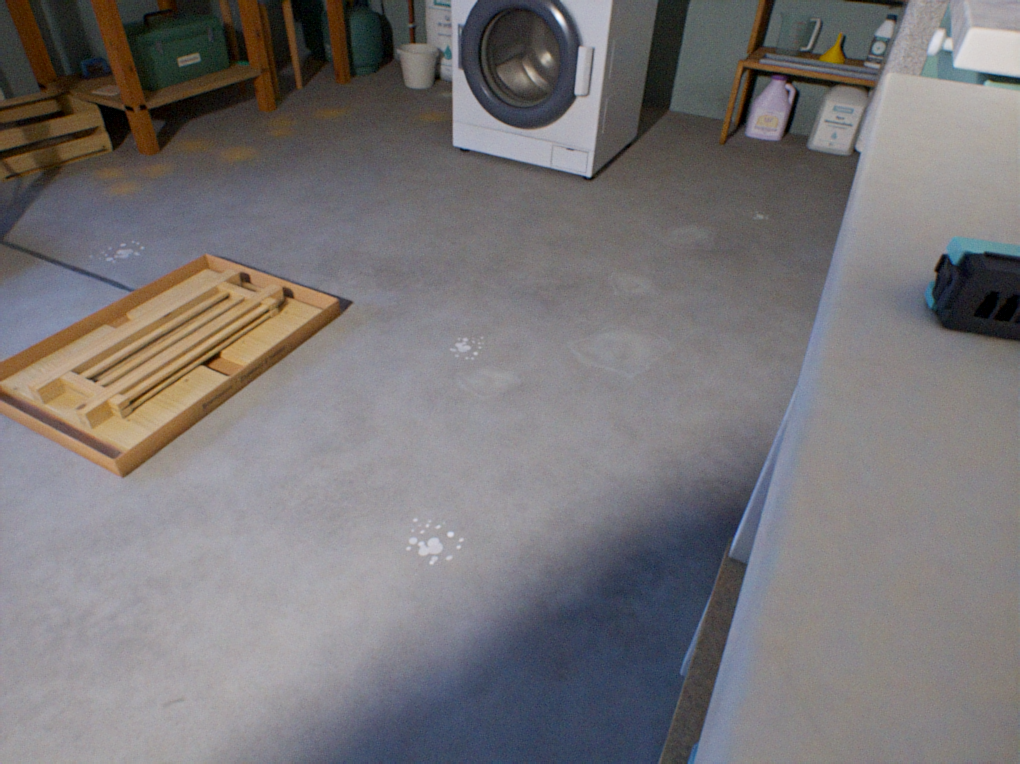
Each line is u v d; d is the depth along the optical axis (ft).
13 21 8.005
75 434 4.414
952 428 0.615
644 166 8.585
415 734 3.026
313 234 6.779
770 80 9.630
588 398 4.921
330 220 7.041
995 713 0.409
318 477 4.216
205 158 8.241
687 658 3.189
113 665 3.222
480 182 7.980
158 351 4.871
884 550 0.503
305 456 4.354
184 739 2.973
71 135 8.677
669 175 8.378
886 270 0.848
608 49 7.146
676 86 10.275
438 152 8.697
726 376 5.192
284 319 5.448
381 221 7.068
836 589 0.474
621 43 7.439
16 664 3.208
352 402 4.787
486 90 7.794
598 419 4.744
